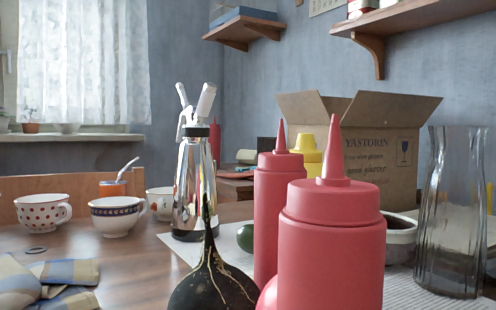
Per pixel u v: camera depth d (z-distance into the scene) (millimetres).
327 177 172
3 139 1477
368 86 1157
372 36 1063
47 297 388
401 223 549
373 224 159
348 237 151
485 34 840
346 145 736
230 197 1020
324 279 154
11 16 1677
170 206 706
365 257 154
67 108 1514
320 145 763
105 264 495
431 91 964
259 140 899
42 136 1547
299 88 1480
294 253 161
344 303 153
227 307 271
